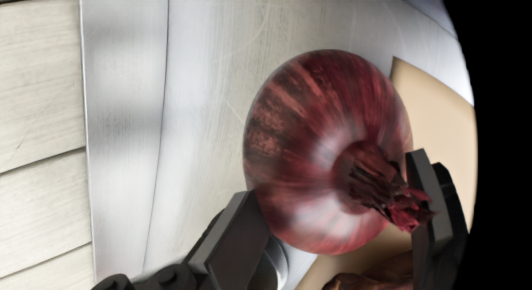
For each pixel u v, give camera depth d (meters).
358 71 0.053
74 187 0.224
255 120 0.080
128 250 0.301
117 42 0.171
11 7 0.135
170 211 0.255
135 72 0.190
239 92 0.151
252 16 0.123
